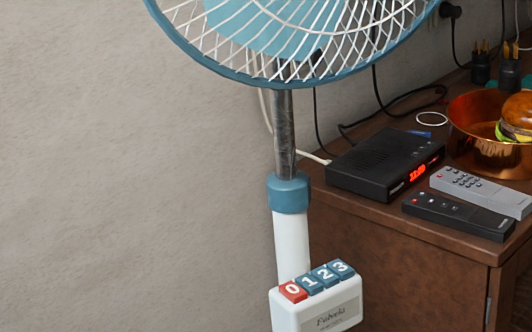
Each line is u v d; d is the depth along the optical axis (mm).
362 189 1270
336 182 1297
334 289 986
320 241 1374
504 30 1789
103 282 1139
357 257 1333
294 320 958
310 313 969
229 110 1259
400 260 1274
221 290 1365
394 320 1341
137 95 1098
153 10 654
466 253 1169
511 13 1961
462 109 1468
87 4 983
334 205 1300
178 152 1195
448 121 1380
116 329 1185
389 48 847
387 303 1334
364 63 834
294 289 969
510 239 1169
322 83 807
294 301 955
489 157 1311
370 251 1308
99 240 1112
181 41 684
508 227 1161
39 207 1009
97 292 1134
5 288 993
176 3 1106
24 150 966
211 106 1224
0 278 982
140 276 1199
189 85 1174
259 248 1419
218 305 1370
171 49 1125
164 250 1227
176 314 1288
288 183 951
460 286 1217
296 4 748
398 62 1611
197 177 1243
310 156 1352
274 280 1481
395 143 1364
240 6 723
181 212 1235
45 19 936
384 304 1340
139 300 1210
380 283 1325
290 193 948
